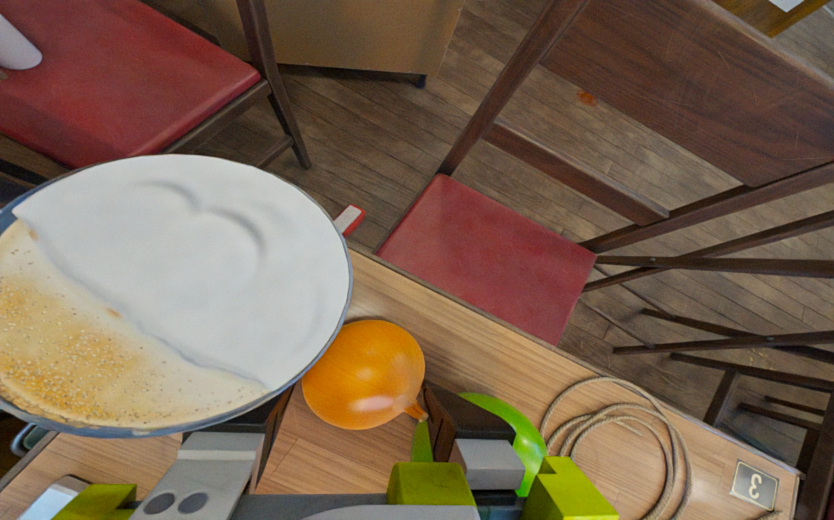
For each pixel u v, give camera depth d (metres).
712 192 1.342
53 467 0.161
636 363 1.048
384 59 0.968
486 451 0.107
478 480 0.100
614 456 0.230
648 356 1.065
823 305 1.319
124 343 0.057
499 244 0.542
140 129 0.457
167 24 0.508
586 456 0.225
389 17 0.827
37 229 0.057
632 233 0.509
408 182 1.029
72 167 0.428
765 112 0.295
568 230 1.124
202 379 0.058
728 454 0.251
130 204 0.059
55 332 0.055
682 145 0.355
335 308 0.064
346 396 0.138
